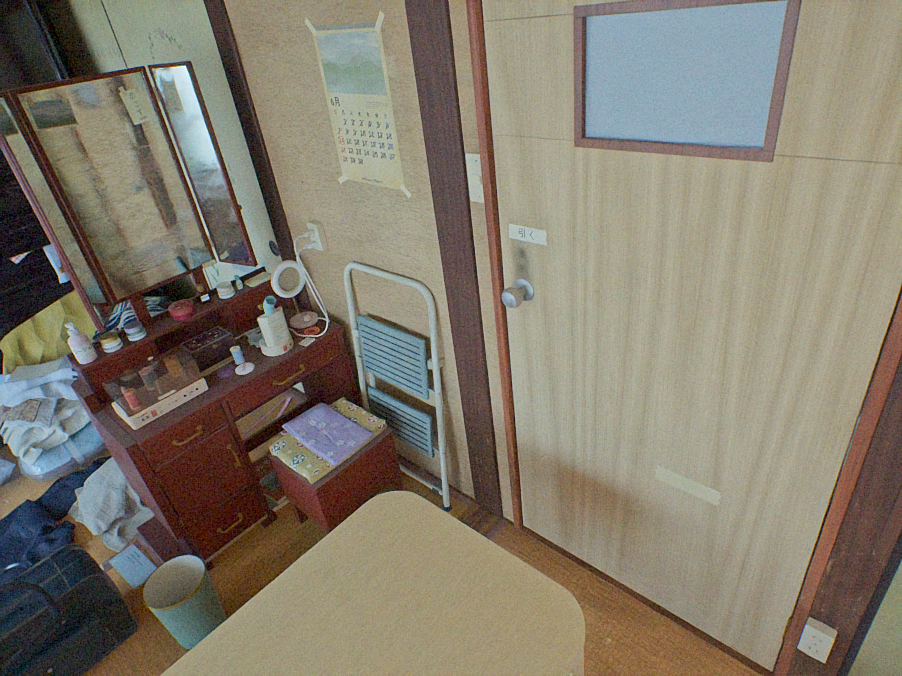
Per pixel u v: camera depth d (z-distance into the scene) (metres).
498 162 1.274
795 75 0.830
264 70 1.703
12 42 2.313
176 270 1.915
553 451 1.629
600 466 1.522
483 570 1.216
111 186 1.702
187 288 3.286
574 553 1.800
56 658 1.558
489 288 1.483
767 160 0.905
